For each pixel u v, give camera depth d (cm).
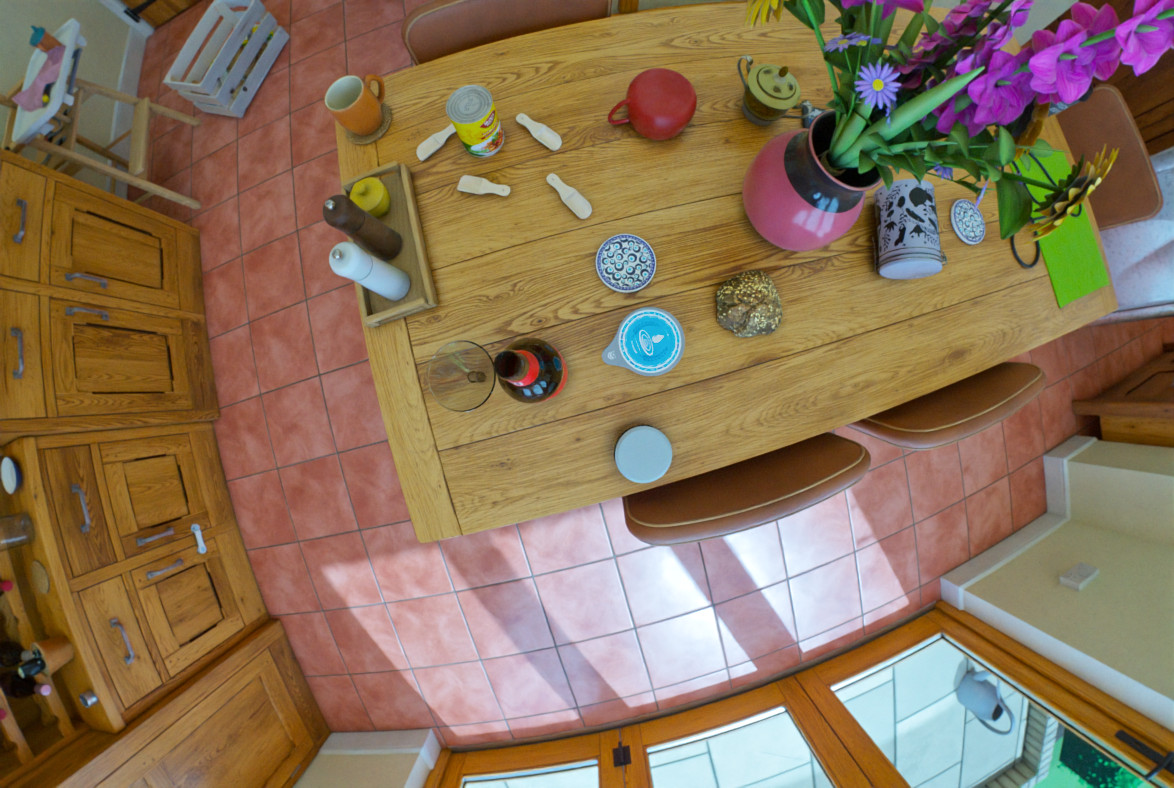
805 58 66.4
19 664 54.8
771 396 64.0
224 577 121.9
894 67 28.0
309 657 135.5
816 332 64.4
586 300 64.4
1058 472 131.2
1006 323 64.6
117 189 137.0
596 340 64.2
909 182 55.2
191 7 147.4
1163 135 99.6
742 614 136.9
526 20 67.4
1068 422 139.8
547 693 135.6
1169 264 80.5
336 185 142.6
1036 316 64.7
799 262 64.8
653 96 58.1
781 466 65.2
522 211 65.0
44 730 52.3
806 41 66.6
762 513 56.5
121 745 58.1
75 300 82.9
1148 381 117.0
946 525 138.1
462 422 63.7
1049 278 65.1
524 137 65.5
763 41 66.5
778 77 55.7
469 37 67.7
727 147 65.5
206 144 143.6
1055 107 58.9
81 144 110.9
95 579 74.3
